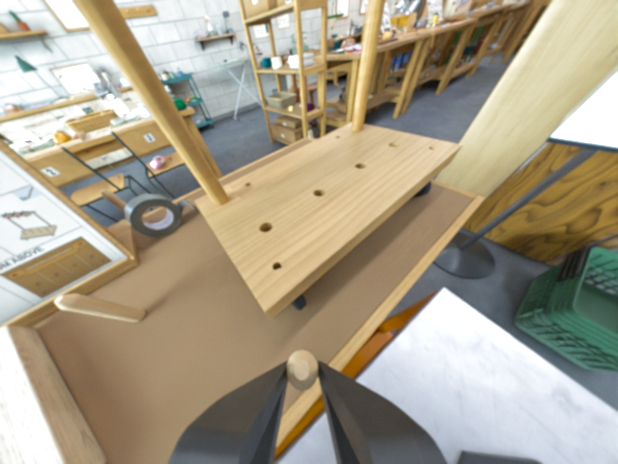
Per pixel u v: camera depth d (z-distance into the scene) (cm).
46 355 25.5
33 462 16.5
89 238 32.0
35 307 28.9
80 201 126.2
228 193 30.3
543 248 92.8
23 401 19.8
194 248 36.5
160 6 246.3
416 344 29.3
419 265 27.6
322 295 26.6
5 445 17.5
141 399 21.3
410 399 25.3
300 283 18.1
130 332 26.8
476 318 30.6
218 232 24.2
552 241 88.6
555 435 21.7
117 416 20.5
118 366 24.0
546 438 21.6
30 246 28.7
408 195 26.4
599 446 20.8
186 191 199.2
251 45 173.7
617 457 20.1
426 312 32.2
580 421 22.1
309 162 33.6
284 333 23.9
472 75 345.0
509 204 93.3
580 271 67.9
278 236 22.3
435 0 237.6
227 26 295.7
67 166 104.8
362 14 434.1
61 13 205.9
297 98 241.6
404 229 32.6
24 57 207.9
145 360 24.0
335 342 22.4
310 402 19.1
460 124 216.9
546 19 67.5
